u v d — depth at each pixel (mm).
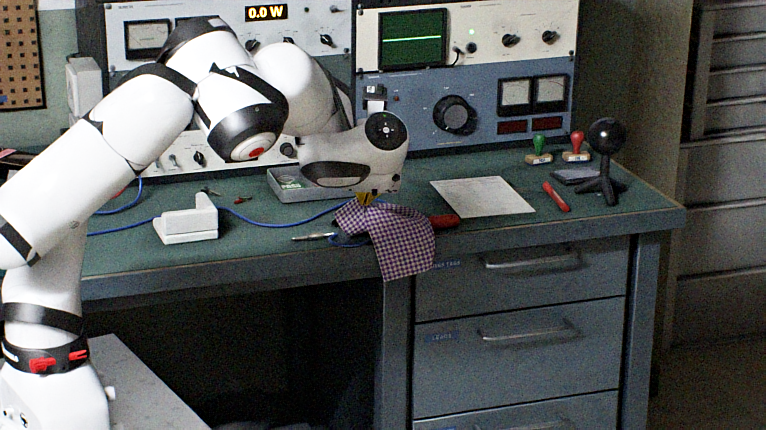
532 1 3187
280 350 3669
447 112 3181
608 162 2994
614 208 2969
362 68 3117
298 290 3524
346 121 2482
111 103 2093
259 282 2797
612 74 3691
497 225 2880
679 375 4196
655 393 4077
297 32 3046
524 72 3240
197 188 3053
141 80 2082
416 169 3171
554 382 3086
